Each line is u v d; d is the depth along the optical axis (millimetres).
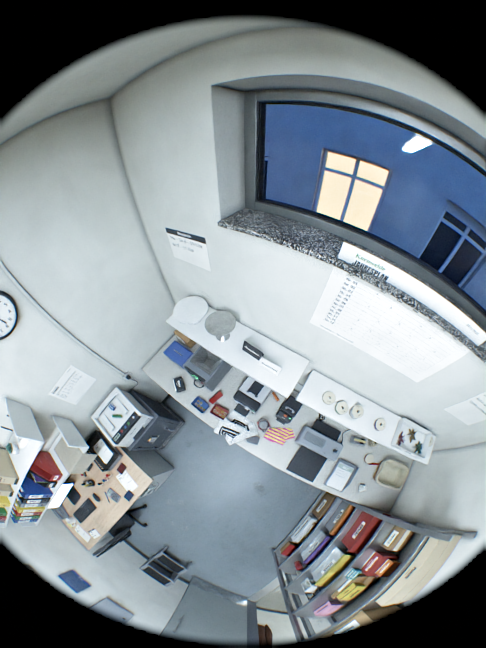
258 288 852
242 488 1738
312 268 605
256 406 1285
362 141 1547
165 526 1369
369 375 827
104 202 676
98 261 847
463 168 753
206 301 1250
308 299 724
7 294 424
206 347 1104
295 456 1203
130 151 523
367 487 1022
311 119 1619
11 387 537
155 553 1070
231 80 184
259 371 1022
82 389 1093
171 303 1599
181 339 1726
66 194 476
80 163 425
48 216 462
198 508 1568
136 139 455
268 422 1351
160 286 1387
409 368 623
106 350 1192
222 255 814
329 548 718
